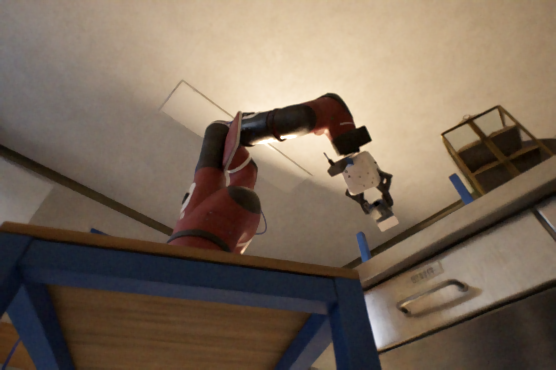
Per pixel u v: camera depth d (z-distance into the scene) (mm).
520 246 534
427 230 639
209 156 863
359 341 377
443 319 565
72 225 2462
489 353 641
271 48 1995
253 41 1965
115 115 2261
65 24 1877
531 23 1945
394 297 653
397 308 604
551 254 498
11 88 2117
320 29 1932
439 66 2098
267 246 3244
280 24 1908
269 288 399
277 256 3355
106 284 371
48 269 349
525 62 2098
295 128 867
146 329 520
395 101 2249
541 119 2378
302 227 3072
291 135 891
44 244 366
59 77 2077
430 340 594
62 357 535
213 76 2099
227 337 546
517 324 562
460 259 595
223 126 978
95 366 612
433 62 2080
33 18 1853
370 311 677
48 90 2132
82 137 2369
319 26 1921
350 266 3474
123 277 363
